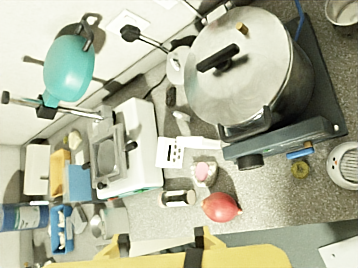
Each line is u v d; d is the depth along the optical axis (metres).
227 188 0.687
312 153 0.563
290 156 0.543
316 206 0.545
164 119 0.866
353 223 1.240
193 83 0.551
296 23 0.596
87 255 1.066
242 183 0.661
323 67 0.548
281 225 0.587
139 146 0.790
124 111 0.847
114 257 0.253
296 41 0.570
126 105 0.844
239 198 0.662
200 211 0.734
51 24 0.686
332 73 0.554
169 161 0.757
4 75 0.863
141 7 0.678
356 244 1.212
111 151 0.820
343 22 0.547
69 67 0.618
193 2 0.688
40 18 0.662
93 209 1.073
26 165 1.378
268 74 0.447
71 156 1.239
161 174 0.818
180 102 0.829
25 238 1.395
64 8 0.644
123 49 0.831
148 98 0.929
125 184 0.803
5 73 0.854
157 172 0.809
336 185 0.526
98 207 1.052
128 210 0.932
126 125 0.832
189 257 0.213
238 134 0.477
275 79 0.441
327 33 0.569
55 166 1.291
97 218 1.005
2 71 0.842
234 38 0.491
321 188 0.543
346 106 0.530
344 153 0.516
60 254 1.124
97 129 0.938
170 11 0.707
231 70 0.486
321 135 0.497
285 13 0.636
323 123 0.471
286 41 0.438
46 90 0.716
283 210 0.588
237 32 0.489
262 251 0.215
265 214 0.614
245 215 0.646
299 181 0.573
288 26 0.607
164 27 0.763
